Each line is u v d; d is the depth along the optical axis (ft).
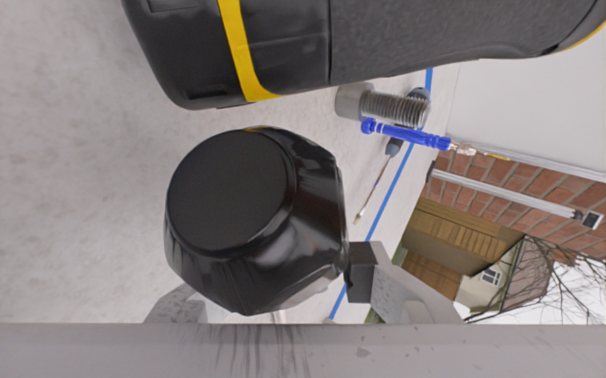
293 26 0.203
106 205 0.308
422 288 0.261
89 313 0.334
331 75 0.240
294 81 0.236
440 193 5.143
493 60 2.074
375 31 0.212
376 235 1.699
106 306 0.349
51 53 0.230
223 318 0.298
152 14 0.187
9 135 0.226
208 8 0.188
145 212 0.350
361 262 0.303
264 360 0.166
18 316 0.274
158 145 0.335
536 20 0.251
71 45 0.239
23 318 0.278
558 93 2.047
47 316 0.296
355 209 1.130
